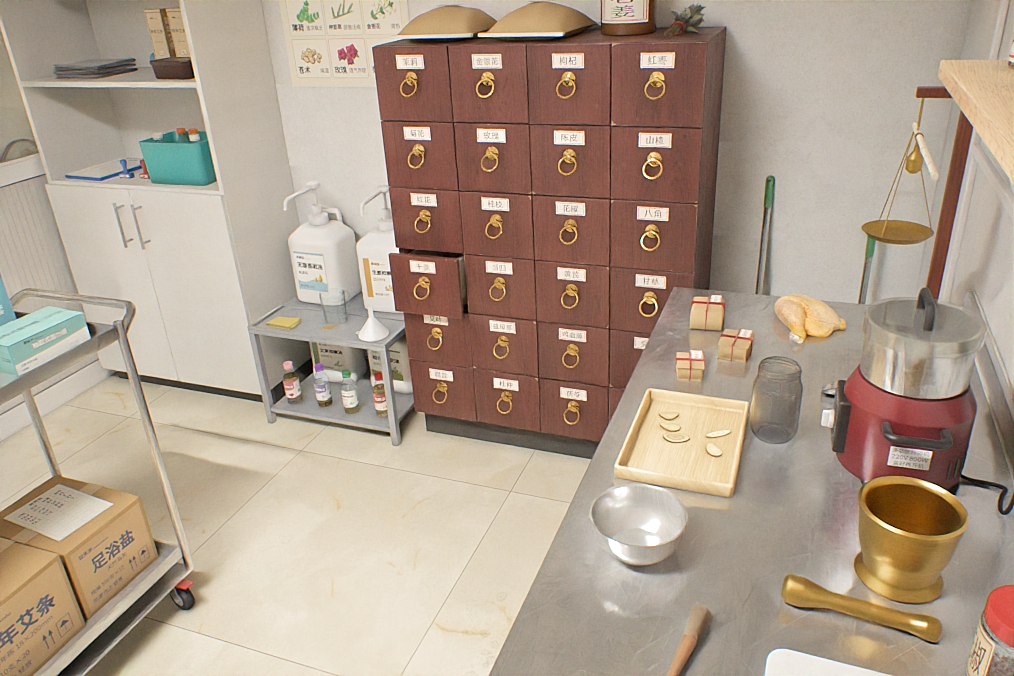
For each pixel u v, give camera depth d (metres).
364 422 2.803
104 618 1.837
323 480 2.617
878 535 0.889
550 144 2.163
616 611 0.920
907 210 2.281
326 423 2.943
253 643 1.998
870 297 2.424
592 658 0.861
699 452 1.194
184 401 3.148
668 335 1.568
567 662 0.858
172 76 2.608
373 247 2.751
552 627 0.903
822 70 2.206
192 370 3.079
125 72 2.854
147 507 2.532
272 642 1.998
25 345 1.639
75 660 1.836
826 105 2.240
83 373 3.260
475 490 2.527
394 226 2.459
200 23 2.485
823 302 1.583
